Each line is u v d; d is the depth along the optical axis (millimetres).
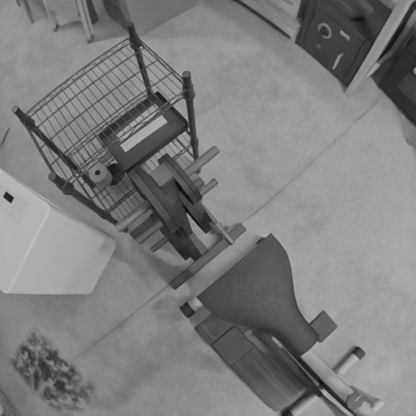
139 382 1285
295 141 1592
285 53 1749
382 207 1500
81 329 1348
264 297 673
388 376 1265
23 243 756
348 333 1339
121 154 1197
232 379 1292
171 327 1359
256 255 710
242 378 1242
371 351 1308
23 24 1892
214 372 1302
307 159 1566
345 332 1340
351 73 1560
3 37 1868
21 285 769
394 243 1450
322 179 1539
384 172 1551
